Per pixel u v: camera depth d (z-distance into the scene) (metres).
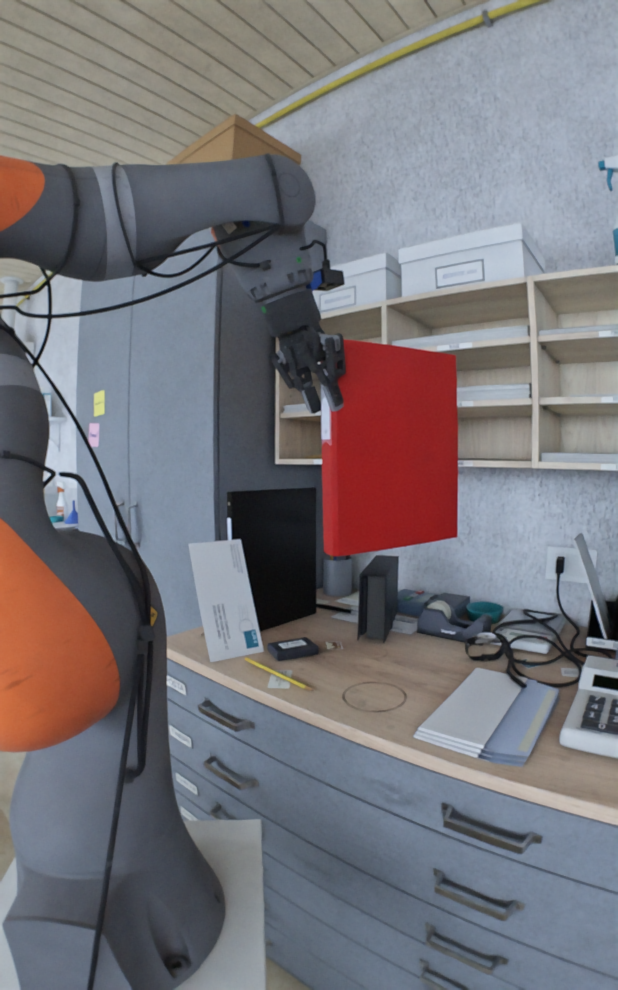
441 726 0.592
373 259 1.004
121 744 0.380
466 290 0.864
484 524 1.129
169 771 0.410
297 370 0.663
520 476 1.067
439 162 1.108
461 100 1.043
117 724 0.386
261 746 0.743
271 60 1.227
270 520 1.017
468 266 0.875
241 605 0.910
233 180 0.464
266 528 1.010
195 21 1.034
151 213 0.447
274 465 1.230
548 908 0.448
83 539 0.370
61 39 1.014
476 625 0.914
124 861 0.331
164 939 0.347
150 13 0.981
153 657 0.390
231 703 0.781
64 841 0.314
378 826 0.603
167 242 0.477
